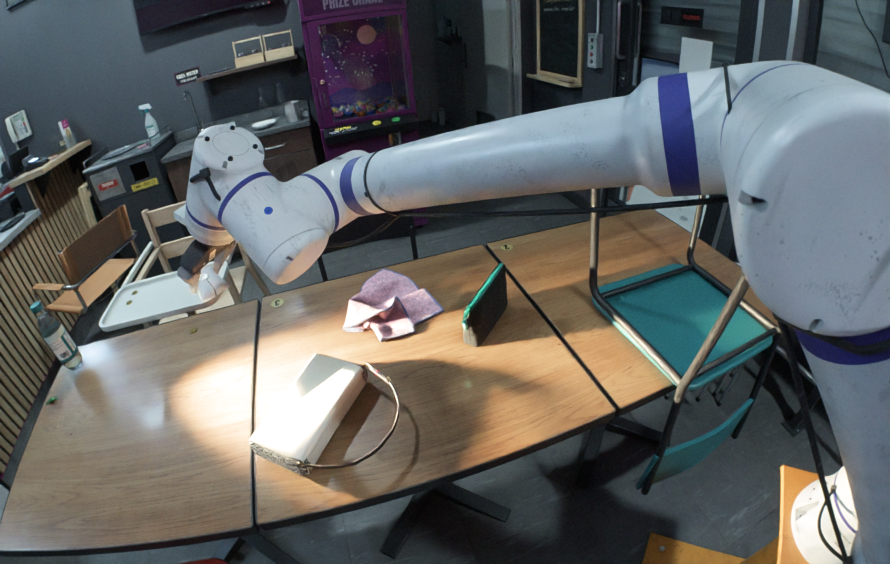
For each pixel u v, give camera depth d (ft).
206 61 7.675
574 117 1.122
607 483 4.264
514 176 1.285
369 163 1.659
